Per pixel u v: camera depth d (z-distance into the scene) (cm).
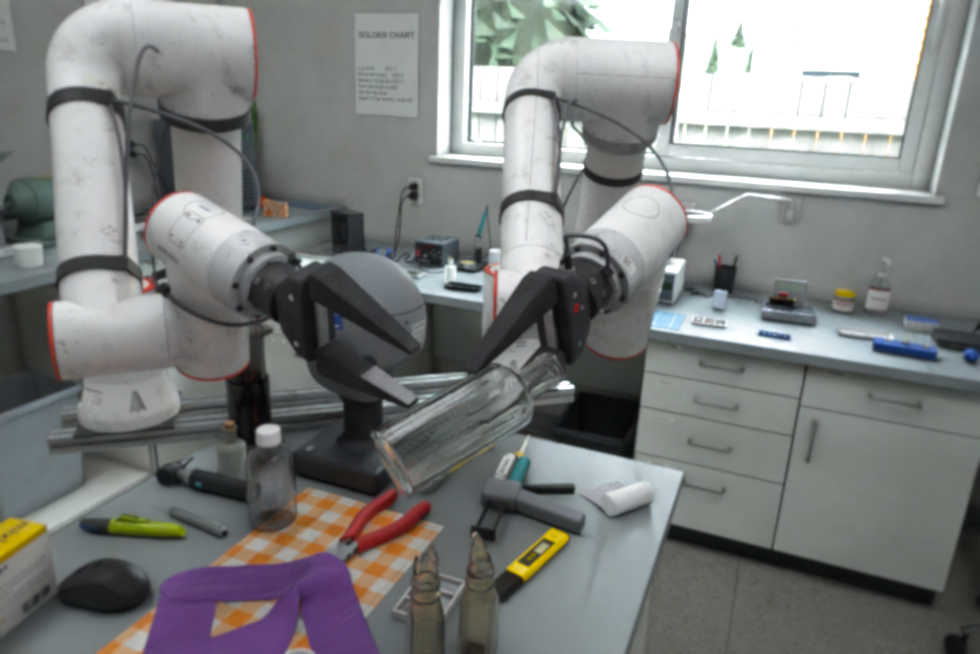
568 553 90.8
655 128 104.6
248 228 68.7
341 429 112.3
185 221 68.8
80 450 109.7
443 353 316.1
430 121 292.7
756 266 258.1
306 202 323.1
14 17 237.5
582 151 284.6
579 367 292.2
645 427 226.4
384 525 94.9
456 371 245.2
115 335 70.3
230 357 76.7
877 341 201.4
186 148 96.4
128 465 249.7
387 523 95.3
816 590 218.4
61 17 252.2
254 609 78.8
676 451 224.5
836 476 207.2
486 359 56.8
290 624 75.4
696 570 225.4
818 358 196.6
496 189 289.3
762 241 255.0
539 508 96.4
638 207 72.7
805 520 214.3
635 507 100.0
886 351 200.0
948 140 225.5
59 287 73.1
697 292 253.9
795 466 211.1
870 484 204.1
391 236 314.5
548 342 66.4
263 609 78.9
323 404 129.4
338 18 296.4
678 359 216.3
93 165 77.1
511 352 128.7
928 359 195.8
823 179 253.8
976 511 250.9
